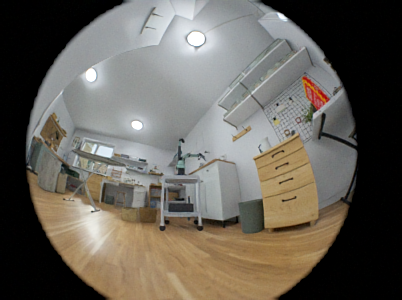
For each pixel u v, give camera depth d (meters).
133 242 0.435
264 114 1.028
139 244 0.431
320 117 0.213
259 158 0.689
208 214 1.089
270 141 0.932
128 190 2.795
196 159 2.487
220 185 1.058
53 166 0.429
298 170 0.382
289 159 0.457
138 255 0.294
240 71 1.400
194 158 2.594
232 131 1.554
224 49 1.032
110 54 0.234
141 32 0.294
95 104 1.694
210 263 0.280
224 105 1.544
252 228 0.564
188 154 1.663
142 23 0.200
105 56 0.209
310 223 0.189
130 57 1.011
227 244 0.472
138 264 0.215
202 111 2.470
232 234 0.643
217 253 0.373
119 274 0.098
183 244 0.533
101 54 0.169
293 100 0.612
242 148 1.316
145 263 0.240
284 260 0.104
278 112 0.821
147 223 1.055
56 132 0.968
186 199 2.522
